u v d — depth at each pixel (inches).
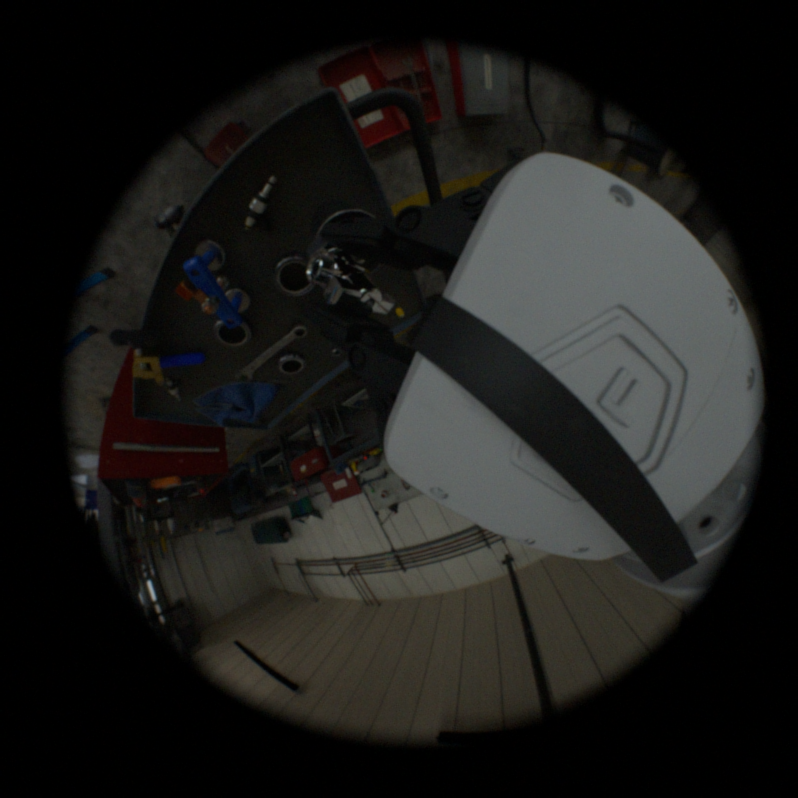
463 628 39.94
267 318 9.61
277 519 104.45
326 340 14.80
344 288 2.20
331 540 96.15
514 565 63.39
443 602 61.03
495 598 50.50
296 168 3.45
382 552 85.41
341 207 4.39
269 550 111.21
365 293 2.54
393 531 87.14
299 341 13.13
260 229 4.97
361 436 105.85
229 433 64.23
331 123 2.25
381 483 94.51
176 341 5.74
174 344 5.73
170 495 11.54
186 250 3.14
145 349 3.78
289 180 3.77
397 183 22.01
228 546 94.44
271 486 90.55
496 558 67.67
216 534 90.92
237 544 104.60
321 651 33.05
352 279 2.54
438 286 55.79
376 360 2.28
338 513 99.20
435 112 9.61
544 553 60.21
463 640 33.59
